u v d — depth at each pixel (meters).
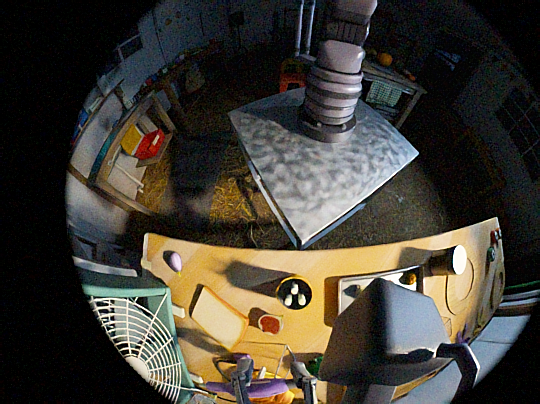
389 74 0.874
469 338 0.174
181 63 0.814
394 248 0.351
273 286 0.291
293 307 0.231
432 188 1.389
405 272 0.322
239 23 1.627
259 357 0.204
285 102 0.541
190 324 0.205
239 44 2.239
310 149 0.447
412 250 0.352
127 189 0.799
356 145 0.475
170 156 1.217
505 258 0.767
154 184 1.059
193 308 0.229
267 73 2.076
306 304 0.231
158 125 1.110
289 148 0.441
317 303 0.285
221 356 0.182
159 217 0.938
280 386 0.101
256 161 0.412
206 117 1.496
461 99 1.769
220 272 0.285
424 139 1.748
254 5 1.377
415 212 1.240
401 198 1.282
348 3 0.098
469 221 1.285
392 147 0.498
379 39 2.311
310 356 0.221
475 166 1.841
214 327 0.211
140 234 0.822
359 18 0.134
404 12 1.309
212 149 1.288
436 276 0.321
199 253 0.293
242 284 0.283
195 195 1.081
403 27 1.797
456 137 1.902
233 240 0.993
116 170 0.600
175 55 0.899
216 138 1.349
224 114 1.525
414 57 2.627
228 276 0.285
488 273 0.316
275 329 0.226
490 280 0.299
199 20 0.815
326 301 0.288
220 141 1.335
